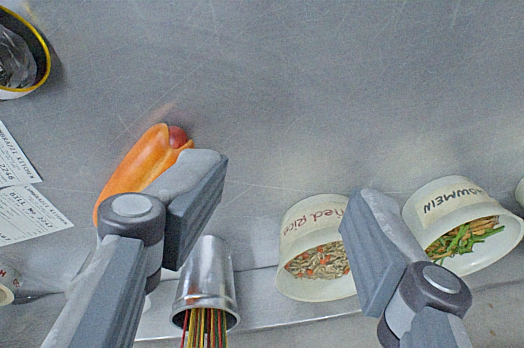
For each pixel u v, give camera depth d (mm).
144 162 231
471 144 284
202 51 209
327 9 196
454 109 256
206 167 75
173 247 58
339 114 252
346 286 332
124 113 235
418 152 286
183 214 56
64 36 192
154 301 381
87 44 197
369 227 69
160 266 57
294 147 271
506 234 298
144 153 229
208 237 339
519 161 306
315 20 200
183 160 78
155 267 54
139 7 185
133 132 247
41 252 346
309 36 207
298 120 253
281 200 314
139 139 236
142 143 229
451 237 290
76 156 258
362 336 322
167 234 57
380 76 231
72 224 316
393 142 275
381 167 295
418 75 232
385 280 56
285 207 322
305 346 325
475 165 304
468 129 272
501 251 305
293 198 314
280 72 224
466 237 301
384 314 57
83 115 232
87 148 253
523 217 378
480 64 228
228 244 354
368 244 65
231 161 276
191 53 209
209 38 203
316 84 232
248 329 338
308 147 272
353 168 293
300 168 288
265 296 365
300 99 240
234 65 218
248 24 199
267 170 286
